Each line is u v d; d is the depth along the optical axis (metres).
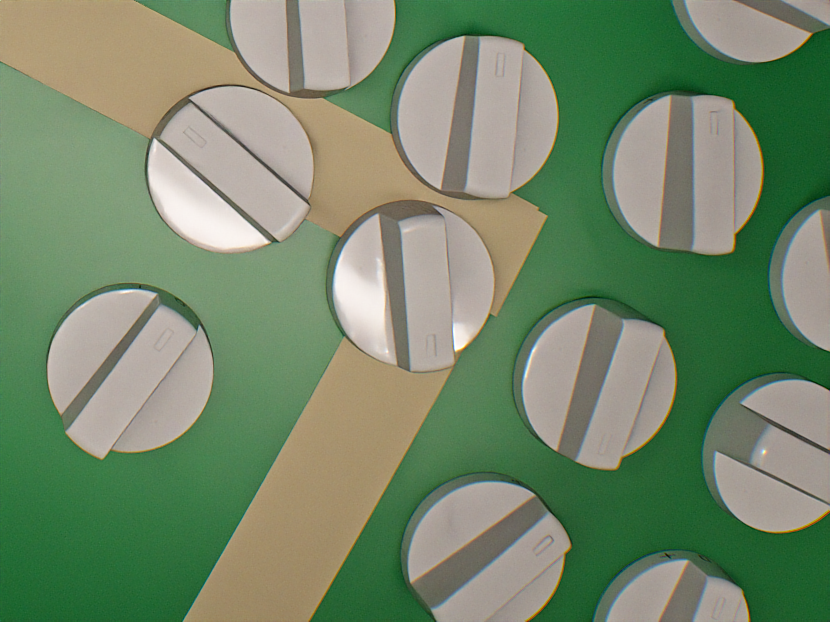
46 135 0.481
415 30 0.482
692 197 0.447
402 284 0.449
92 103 0.481
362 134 0.481
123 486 0.478
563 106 0.481
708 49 0.476
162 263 0.480
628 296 0.479
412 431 0.477
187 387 0.468
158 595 0.476
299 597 0.476
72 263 0.480
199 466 0.478
